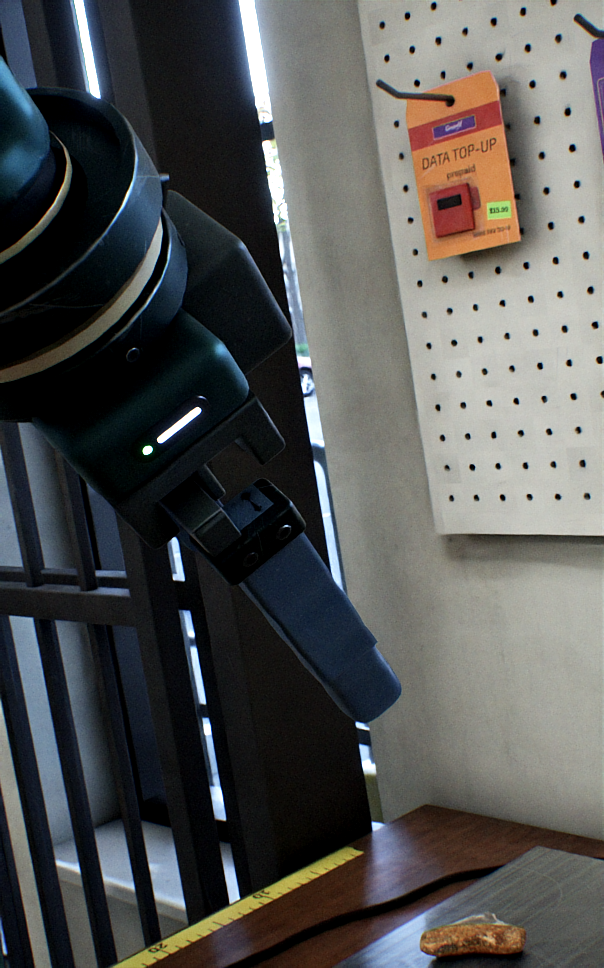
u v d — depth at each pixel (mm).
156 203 262
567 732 1067
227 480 1056
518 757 1109
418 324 1054
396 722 1204
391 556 1165
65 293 247
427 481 1117
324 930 967
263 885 1108
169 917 1535
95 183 264
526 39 932
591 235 926
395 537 1157
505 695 1105
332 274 1146
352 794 1145
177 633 1160
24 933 1588
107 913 1450
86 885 1331
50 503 1729
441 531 1081
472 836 1100
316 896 1027
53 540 1731
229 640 1073
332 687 355
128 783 1251
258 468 1078
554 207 943
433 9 985
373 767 1910
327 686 356
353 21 1073
